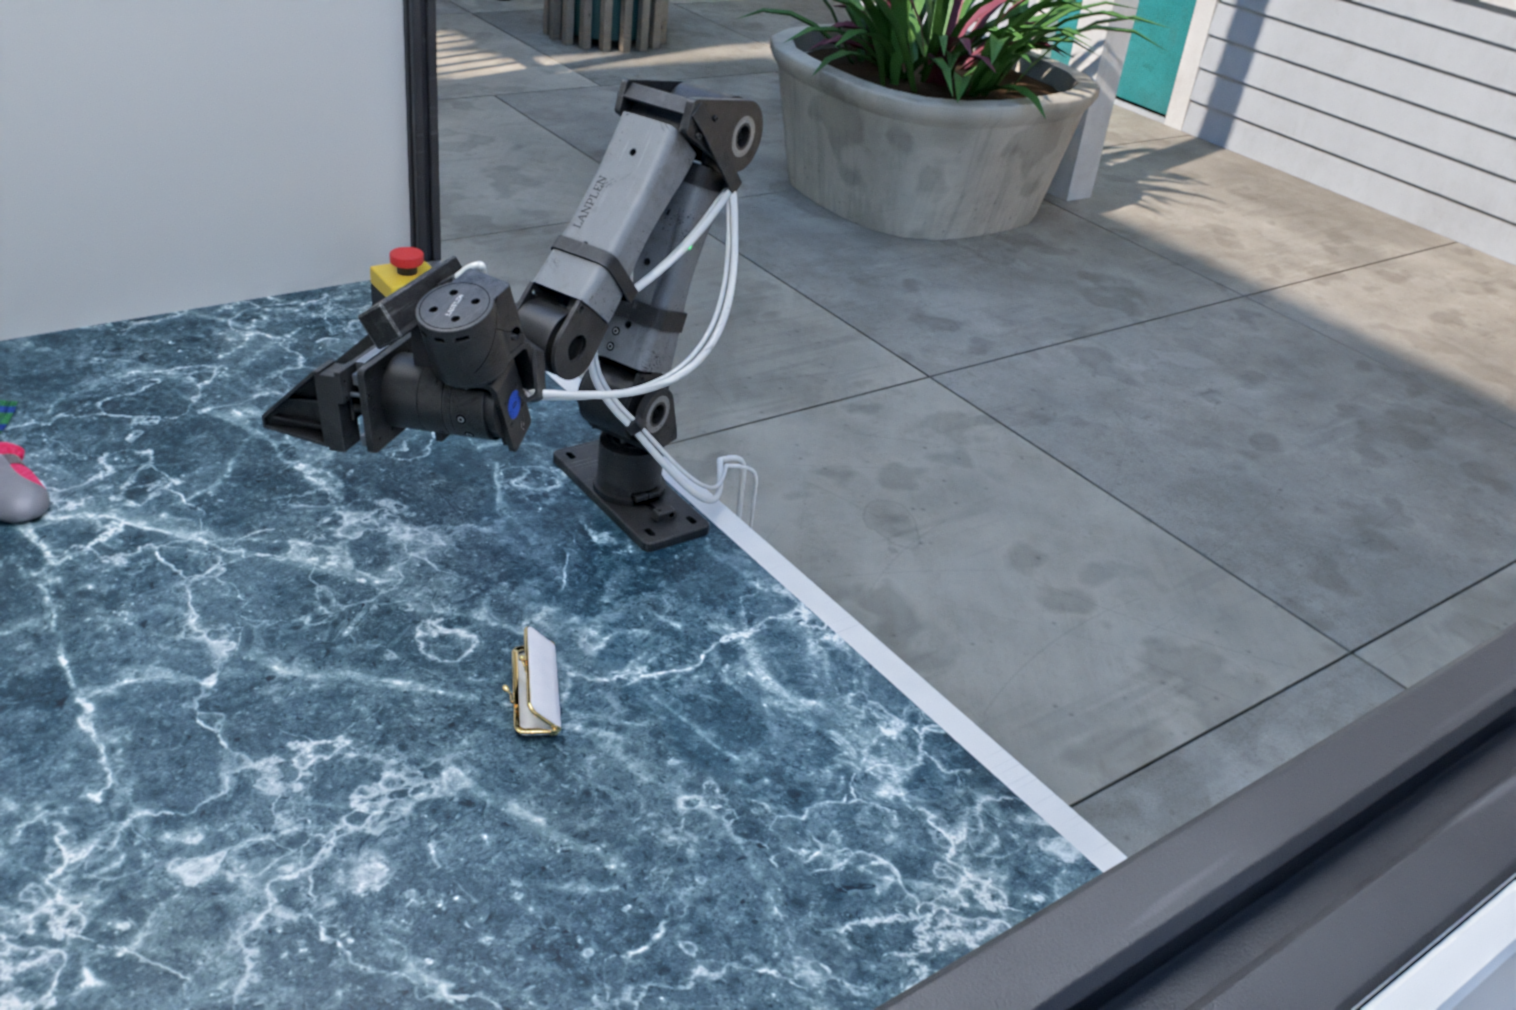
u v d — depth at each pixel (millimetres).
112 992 789
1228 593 2910
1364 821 177
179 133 1447
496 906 877
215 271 1550
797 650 1141
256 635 1079
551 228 4257
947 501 3106
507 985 826
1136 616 2798
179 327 1513
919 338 3854
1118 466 3339
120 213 1452
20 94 1333
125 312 1511
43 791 914
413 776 967
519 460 1351
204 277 1546
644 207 1100
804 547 2879
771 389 3483
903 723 1076
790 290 4046
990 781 1030
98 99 1380
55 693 996
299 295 1617
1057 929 150
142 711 991
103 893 849
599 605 1164
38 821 892
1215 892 157
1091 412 3576
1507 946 154
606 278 1091
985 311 4076
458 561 1195
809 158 4652
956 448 3326
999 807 1007
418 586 1158
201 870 874
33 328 1458
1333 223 5216
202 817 912
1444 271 4889
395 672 1060
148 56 1388
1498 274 4934
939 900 923
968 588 2817
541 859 915
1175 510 3186
